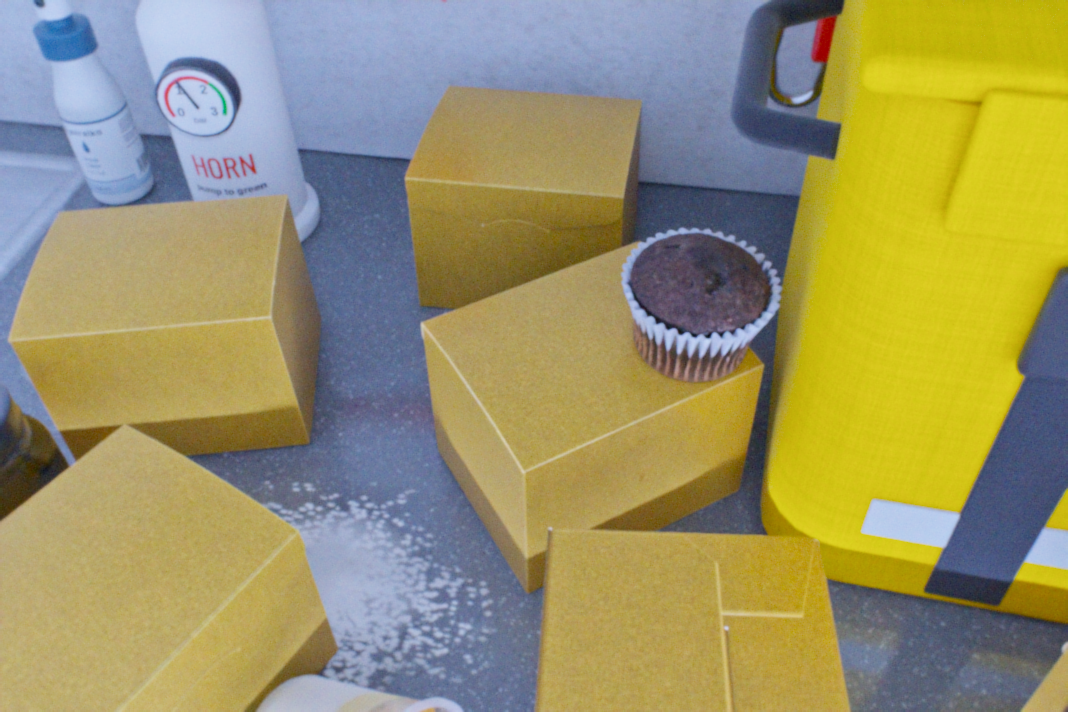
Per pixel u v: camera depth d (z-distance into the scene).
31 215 0.675
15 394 0.558
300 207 0.645
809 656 0.328
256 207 0.519
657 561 0.355
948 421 0.368
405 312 0.599
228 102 0.550
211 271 0.479
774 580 0.348
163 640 0.341
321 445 0.525
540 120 0.569
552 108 0.579
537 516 0.417
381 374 0.562
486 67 0.649
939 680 0.422
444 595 0.458
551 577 0.351
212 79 0.540
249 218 0.510
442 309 0.600
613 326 0.443
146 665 0.335
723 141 0.652
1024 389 0.346
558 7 0.610
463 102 0.586
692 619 0.338
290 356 0.496
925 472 0.390
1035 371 0.331
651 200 0.674
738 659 0.328
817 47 0.561
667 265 0.402
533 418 0.408
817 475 0.414
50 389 0.477
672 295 0.394
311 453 0.522
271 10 0.652
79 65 0.618
